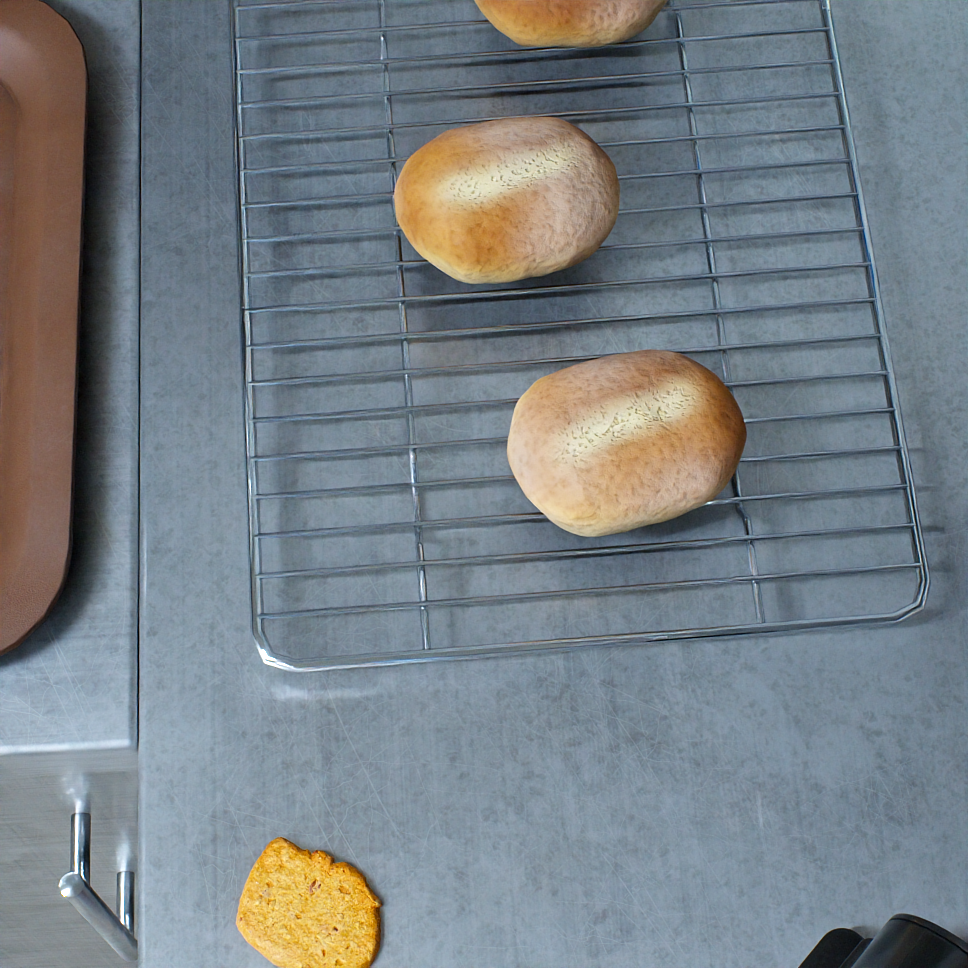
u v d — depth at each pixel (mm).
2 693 881
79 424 930
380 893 846
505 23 958
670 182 975
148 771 867
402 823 858
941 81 995
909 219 966
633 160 980
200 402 934
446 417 929
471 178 904
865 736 870
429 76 1000
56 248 940
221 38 1010
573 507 852
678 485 853
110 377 939
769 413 928
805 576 875
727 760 866
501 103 994
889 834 853
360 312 950
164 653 888
